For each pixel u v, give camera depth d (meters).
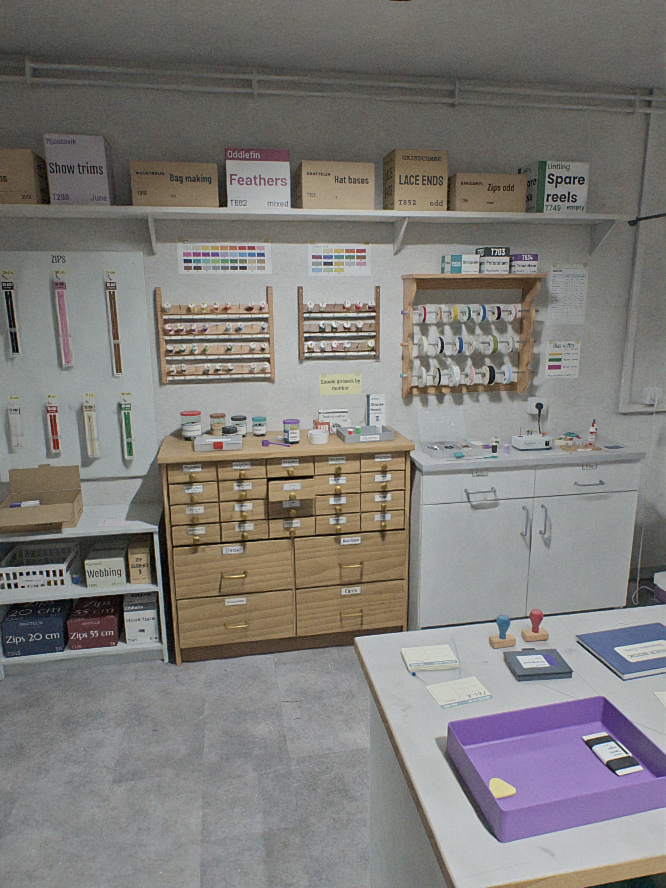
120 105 2.663
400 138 2.901
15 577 2.905
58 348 2.821
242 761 2.280
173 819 2.029
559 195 2.871
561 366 3.311
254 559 2.803
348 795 2.121
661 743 1.049
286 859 1.882
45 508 2.673
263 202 2.645
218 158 2.780
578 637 1.346
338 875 1.828
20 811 2.065
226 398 3.030
